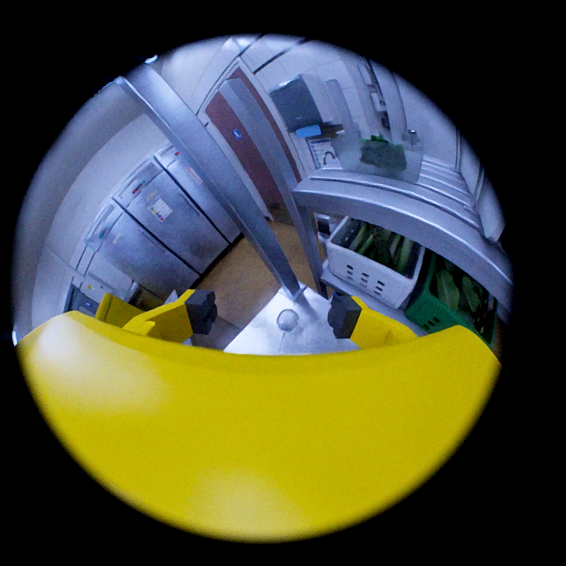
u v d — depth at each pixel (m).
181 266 2.063
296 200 0.291
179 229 1.779
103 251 1.184
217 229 2.239
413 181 0.129
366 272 0.343
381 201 0.146
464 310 0.136
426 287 0.196
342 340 0.370
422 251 0.228
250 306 1.694
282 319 0.499
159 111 0.076
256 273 1.921
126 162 1.185
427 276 0.203
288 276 0.445
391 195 0.142
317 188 0.232
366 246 0.404
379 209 0.153
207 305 0.067
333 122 0.482
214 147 0.164
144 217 1.390
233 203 0.241
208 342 0.709
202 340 0.676
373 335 0.052
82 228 1.167
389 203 0.138
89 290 1.581
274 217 2.251
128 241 1.386
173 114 0.092
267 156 0.217
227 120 0.901
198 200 1.726
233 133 1.068
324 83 0.232
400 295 0.276
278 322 0.477
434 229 0.092
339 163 0.261
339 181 0.227
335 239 0.418
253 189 1.922
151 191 1.277
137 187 1.128
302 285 0.520
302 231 0.370
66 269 1.113
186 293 0.068
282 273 0.421
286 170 0.240
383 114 0.345
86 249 1.371
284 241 1.989
